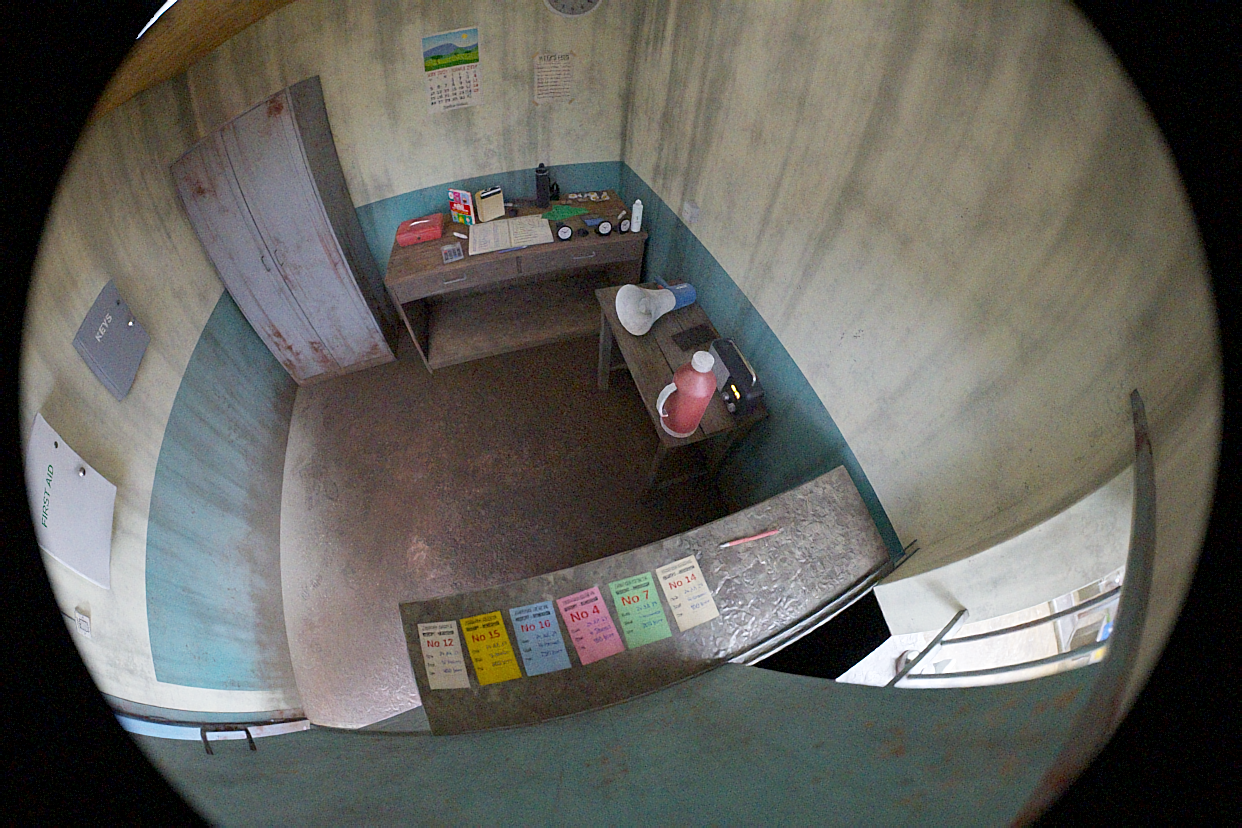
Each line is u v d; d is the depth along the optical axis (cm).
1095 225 17.3
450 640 55.3
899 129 49.9
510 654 55.5
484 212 176.4
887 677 51.7
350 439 180.1
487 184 183.8
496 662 54.2
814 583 66.6
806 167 80.6
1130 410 16.3
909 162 51.7
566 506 173.4
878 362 78.1
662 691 52.5
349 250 152.4
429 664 51.6
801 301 100.5
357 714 95.5
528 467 183.4
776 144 87.2
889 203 61.2
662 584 66.2
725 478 174.8
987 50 19.4
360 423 186.9
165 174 49.3
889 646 56.3
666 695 49.2
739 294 130.4
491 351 220.1
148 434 57.8
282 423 170.4
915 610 52.2
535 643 57.4
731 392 119.2
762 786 14.5
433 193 174.8
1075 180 17.8
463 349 212.0
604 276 260.6
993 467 49.1
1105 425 22.3
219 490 99.4
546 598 62.9
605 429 199.9
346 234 148.2
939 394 61.9
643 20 119.1
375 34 86.5
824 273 88.4
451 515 164.2
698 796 16.0
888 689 19.5
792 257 98.6
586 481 181.8
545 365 222.0
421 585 142.0
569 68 140.7
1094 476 19.9
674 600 64.4
